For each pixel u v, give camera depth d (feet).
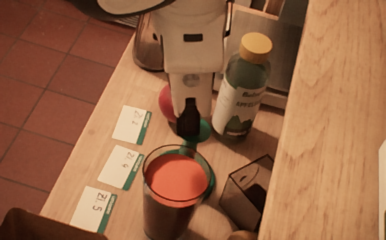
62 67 7.370
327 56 1.864
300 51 1.881
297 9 3.901
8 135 6.569
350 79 1.811
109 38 7.847
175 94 2.386
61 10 8.054
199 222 2.934
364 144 1.644
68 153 6.542
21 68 7.249
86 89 7.197
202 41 2.113
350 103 1.742
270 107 3.526
